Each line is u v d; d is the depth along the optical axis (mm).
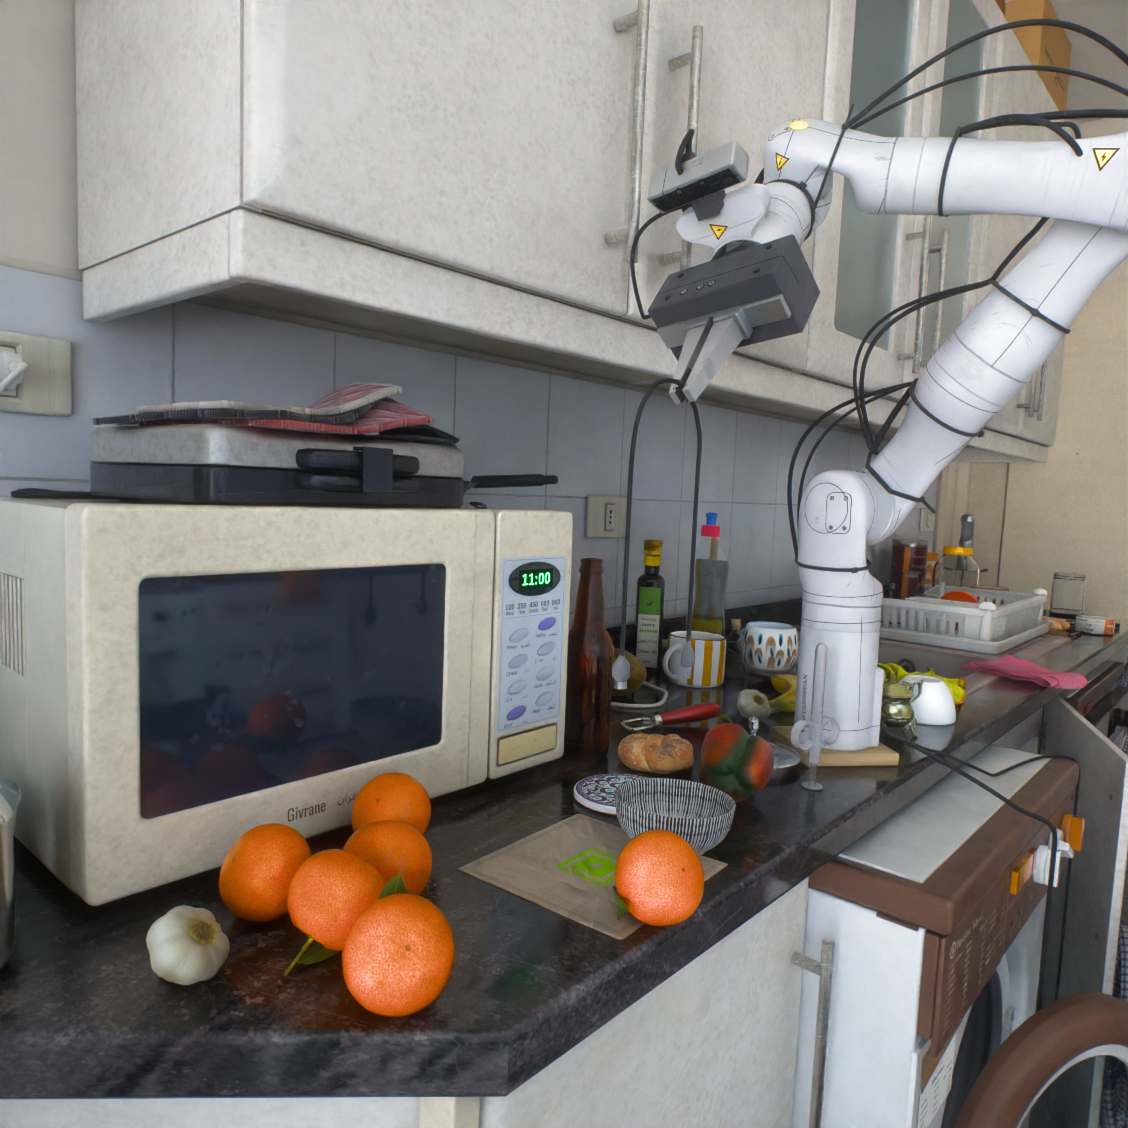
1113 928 1222
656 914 570
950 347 864
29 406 797
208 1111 494
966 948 825
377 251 701
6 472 796
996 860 870
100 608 546
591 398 1432
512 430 1297
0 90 771
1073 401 3279
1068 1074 1363
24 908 584
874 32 1356
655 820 680
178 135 669
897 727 1151
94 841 556
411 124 690
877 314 1470
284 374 1001
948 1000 792
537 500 1353
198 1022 469
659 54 928
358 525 690
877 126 1398
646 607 1414
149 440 666
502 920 593
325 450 680
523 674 856
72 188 823
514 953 552
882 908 801
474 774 817
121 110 740
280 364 996
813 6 1179
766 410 1859
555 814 792
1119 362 3185
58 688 585
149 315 880
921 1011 784
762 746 830
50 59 799
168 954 485
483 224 758
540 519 855
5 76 773
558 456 1382
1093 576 3271
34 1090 455
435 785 780
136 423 769
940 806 993
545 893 633
